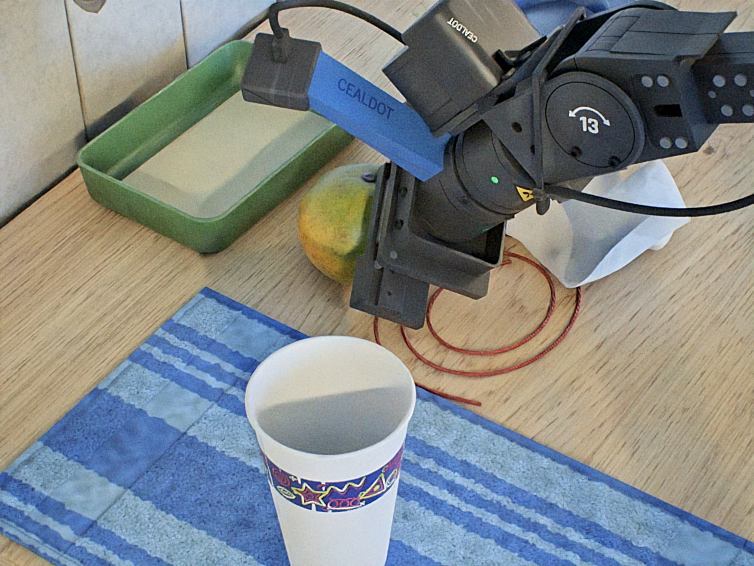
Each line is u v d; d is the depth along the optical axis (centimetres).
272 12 86.0
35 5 105.6
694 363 99.0
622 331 101.1
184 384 97.8
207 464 93.2
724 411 96.1
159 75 119.5
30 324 102.3
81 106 113.7
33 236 108.3
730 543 88.6
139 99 118.6
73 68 111.1
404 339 100.6
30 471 93.0
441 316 102.3
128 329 101.8
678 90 79.7
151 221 107.2
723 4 127.0
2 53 104.7
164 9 117.2
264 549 88.8
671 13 82.8
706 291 103.6
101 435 94.9
